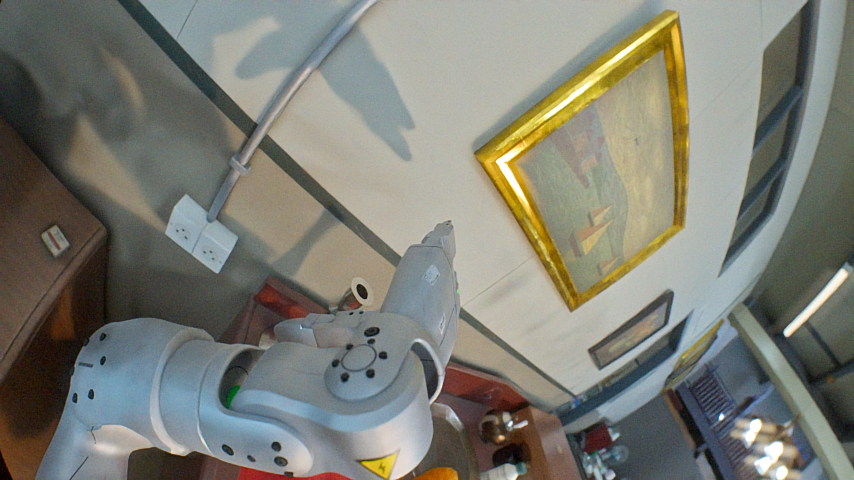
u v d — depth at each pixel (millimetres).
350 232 443
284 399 91
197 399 83
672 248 704
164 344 91
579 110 357
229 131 305
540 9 297
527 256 561
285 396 91
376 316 142
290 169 360
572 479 902
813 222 847
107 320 434
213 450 79
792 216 1041
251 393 88
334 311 367
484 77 343
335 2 256
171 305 453
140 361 80
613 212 503
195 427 78
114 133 239
